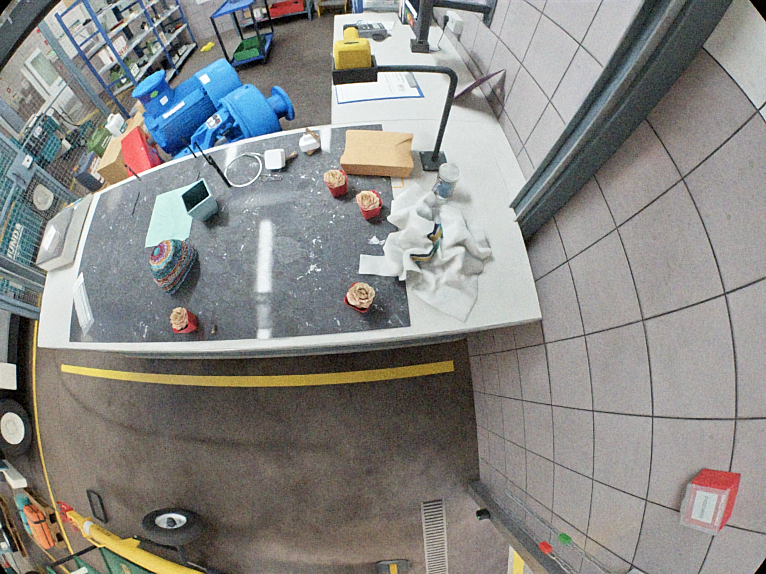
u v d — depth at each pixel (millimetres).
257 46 2109
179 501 1192
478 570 1110
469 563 1133
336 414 1425
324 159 768
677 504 197
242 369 1477
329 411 1428
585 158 422
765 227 105
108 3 772
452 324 643
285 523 1216
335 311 645
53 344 581
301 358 1505
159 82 1145
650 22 132
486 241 704
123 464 1215
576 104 457
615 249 454
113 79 1523
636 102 256
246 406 1418
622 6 189
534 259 801
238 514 1211
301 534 1198
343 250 686
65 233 619
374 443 1383
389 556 1165
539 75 547
